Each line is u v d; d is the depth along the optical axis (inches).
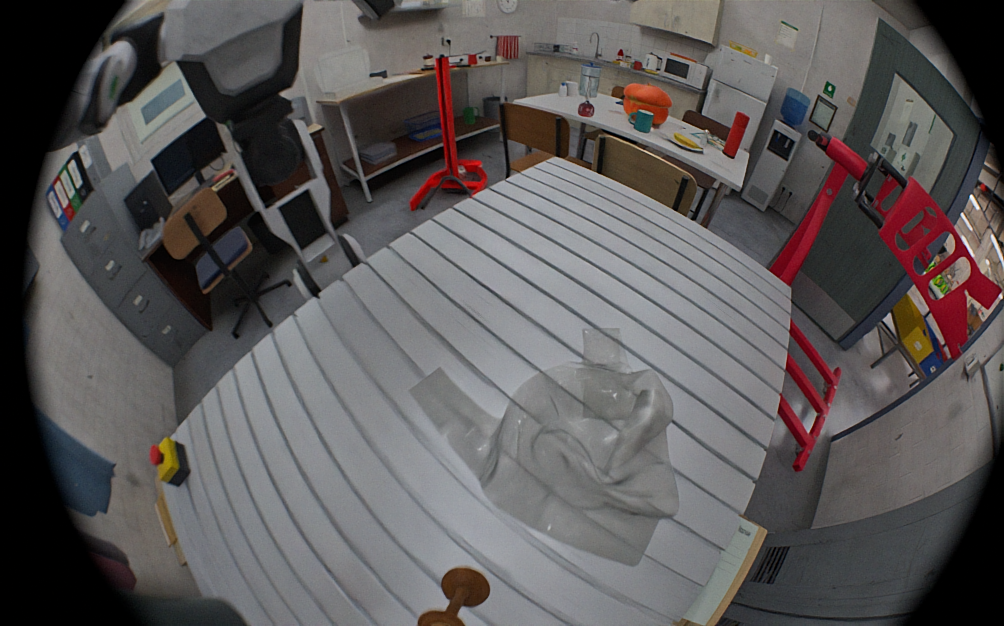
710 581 14.44
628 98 43.23
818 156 63.41
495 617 8.04
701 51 72.16
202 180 38.69
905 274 25.23
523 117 42.31
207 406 12.28
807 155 67.33
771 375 15.82
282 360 15.79
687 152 38.74
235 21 4.62
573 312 19.25
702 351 17.17
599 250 22.76
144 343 28.25
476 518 11.29
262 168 14.32
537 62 105.76
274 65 9.43
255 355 15.99
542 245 22.84
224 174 35.38
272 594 6.06
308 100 56.91
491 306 19.00
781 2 31.21
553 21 100.18
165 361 35.53
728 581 13.93
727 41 61.32
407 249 22.28
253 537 8.04
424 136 87.78
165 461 7.01
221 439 11.20
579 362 16.68
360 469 12.19
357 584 8.20
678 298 19.96
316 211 21.46
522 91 121.77
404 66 73.72
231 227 55.13
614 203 27.73
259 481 10.39
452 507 11.55
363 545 9.68
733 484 11.63
